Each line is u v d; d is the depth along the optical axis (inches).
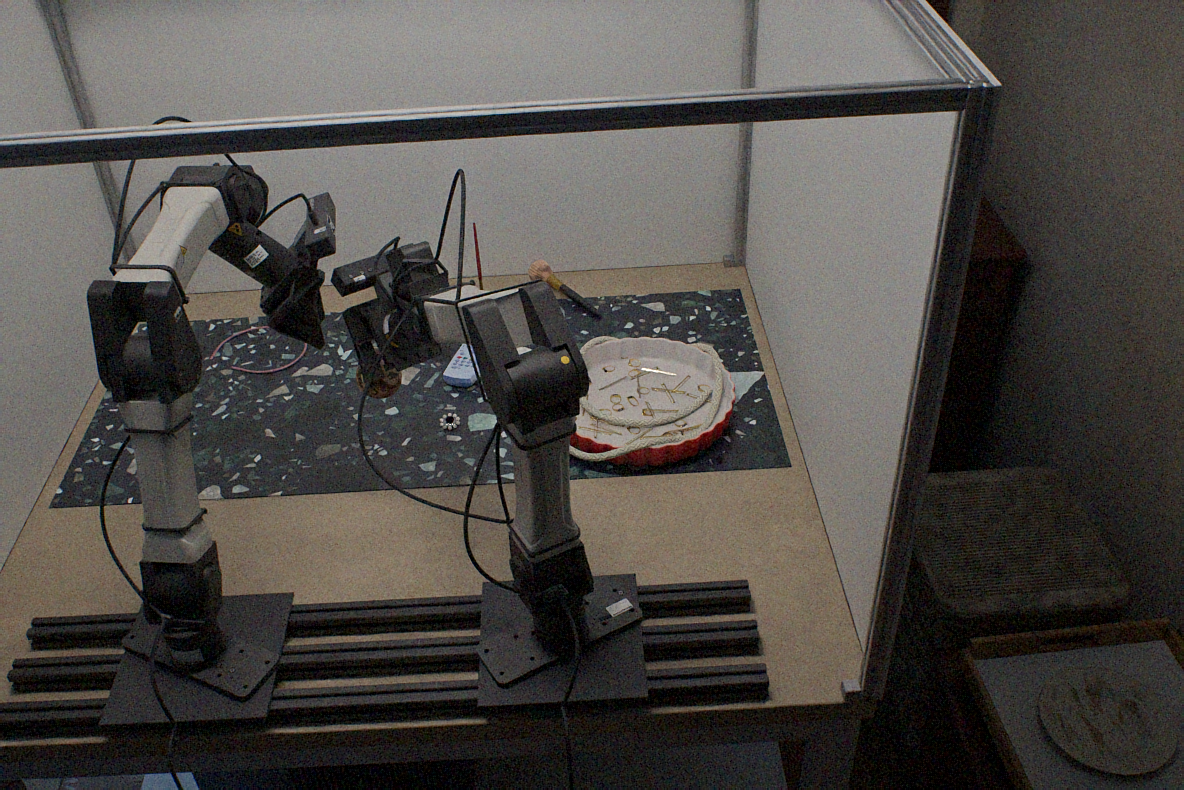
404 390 71.75
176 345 46.16
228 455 67.36
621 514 61.67
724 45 72.62
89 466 67.17
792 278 65.00
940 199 38.55
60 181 70.49
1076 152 81.01
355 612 55.26
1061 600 69.11
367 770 69.37
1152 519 73.78
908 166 41.90
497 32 71.68
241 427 69.50
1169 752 60.56
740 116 33.42
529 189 78.56
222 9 70.22
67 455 68.27
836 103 33.43
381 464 65.98
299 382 73.03
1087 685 64.71
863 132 47.86
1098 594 69.31
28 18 67.19
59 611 57.88
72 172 72.32
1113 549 79.46
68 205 71.47
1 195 62.87
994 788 61.54
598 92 74.34
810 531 59.85
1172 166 68.50
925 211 40.24
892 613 47.29
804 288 61.84
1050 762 61.37
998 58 93.66
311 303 56.37
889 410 46.41
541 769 76.08
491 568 58.87
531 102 33.64
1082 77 79.23
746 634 52.89
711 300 78.43
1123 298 75.72
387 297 54.70
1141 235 72.78
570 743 52.86
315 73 72.97
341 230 80.10
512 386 42.67
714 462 64.62
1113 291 77.03
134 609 57.75
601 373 71.56
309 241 53.41
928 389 40.17
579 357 43.74
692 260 82.47
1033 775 60.79
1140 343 73.88
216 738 51.25
